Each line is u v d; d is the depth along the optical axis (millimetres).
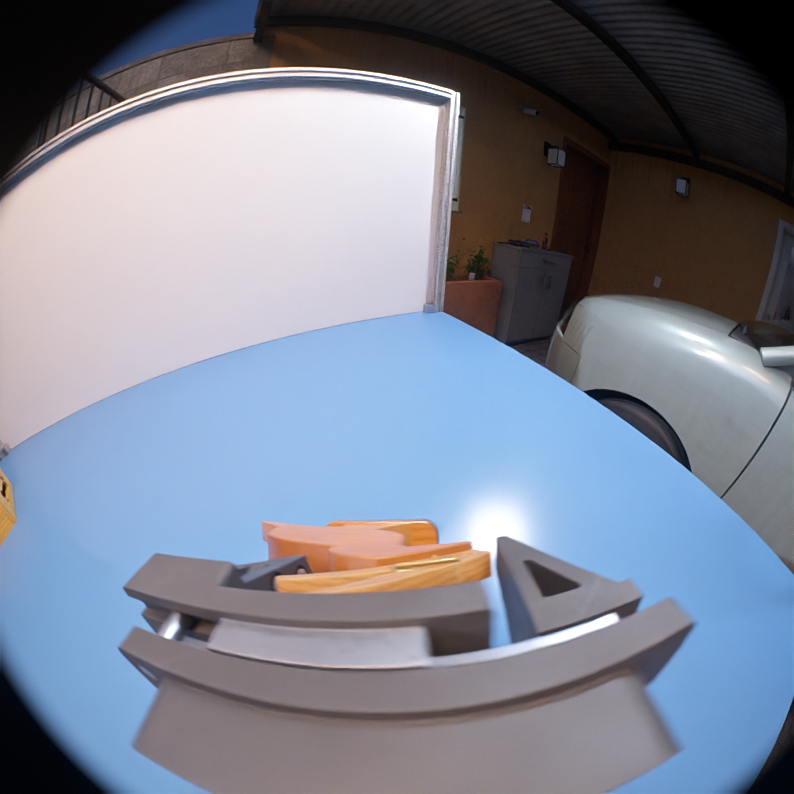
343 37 622
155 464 361
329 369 609
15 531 147
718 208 1348
